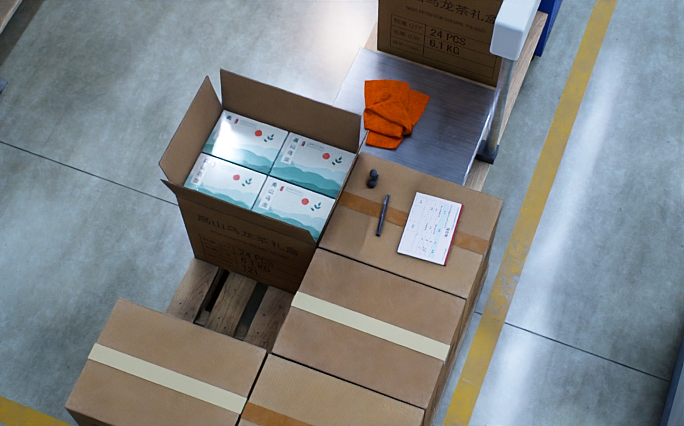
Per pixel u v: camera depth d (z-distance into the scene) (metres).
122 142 4.127
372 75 3.664
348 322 3.147
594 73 4.256
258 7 4.416
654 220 3.958
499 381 3.682
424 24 3.596
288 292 3.697
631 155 4.085
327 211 3.336
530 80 4.243
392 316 3.156
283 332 3.135
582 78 4.245
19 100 4.218
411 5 3.536
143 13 4.407
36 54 4.317
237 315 3.660
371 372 3.079
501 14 2.828
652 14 4.386
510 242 3.921
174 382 3.067
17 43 4.343
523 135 4.128
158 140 4.130
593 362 3.711
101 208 3.998
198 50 4.321
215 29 4.367
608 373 3.692
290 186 3.377
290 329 3.139
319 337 3.127
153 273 3.876
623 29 4.353
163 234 3.947
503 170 4.059
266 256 3.494
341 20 4.383
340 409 3.030
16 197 4.021
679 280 3.848
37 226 3.965
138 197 4.018
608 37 4.335
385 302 3.176
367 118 3.576
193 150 3.384
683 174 4.045
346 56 4.302
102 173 4.066
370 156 3.404
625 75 4.251
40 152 4.109
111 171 4.069
